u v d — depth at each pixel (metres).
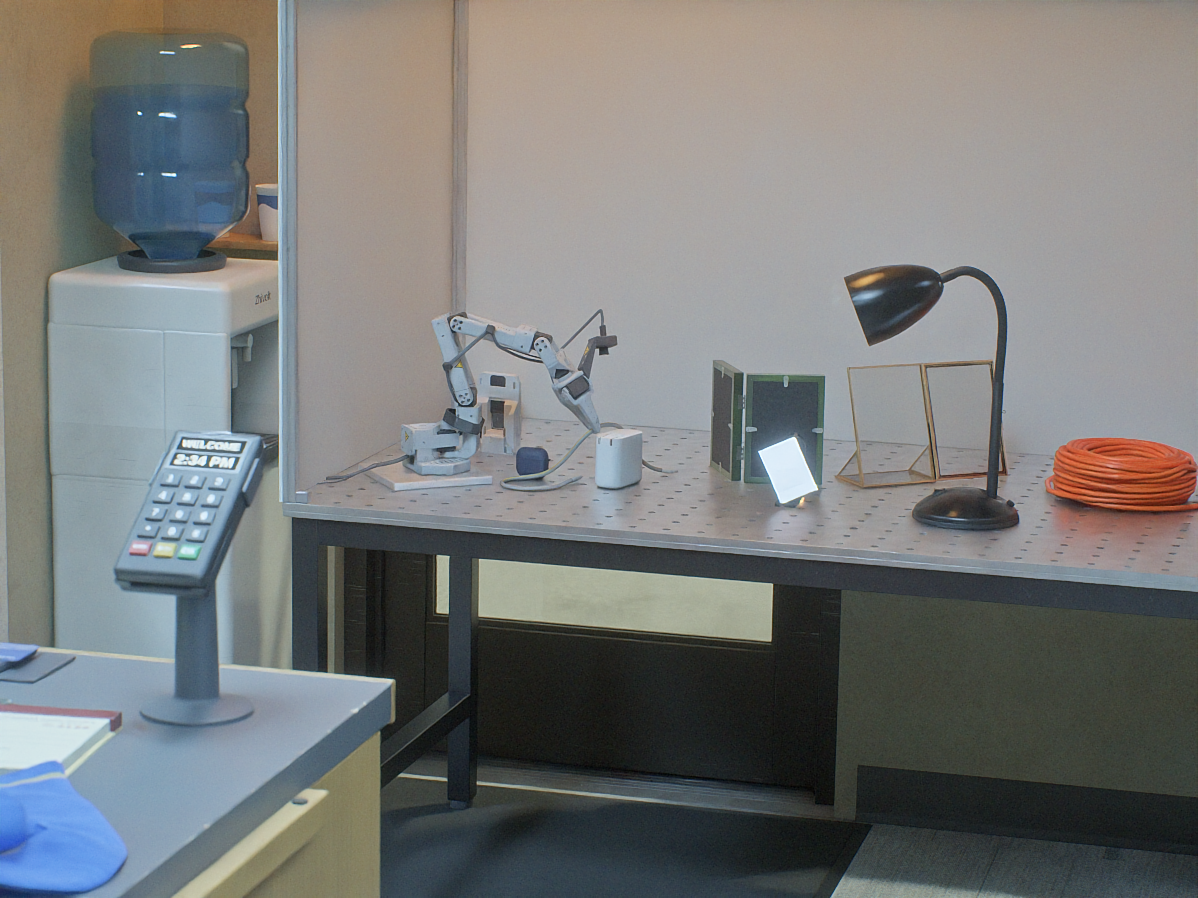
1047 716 5.170
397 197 4.863
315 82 4.481
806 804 5.359
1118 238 4.841
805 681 5.399
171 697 2.570
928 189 4.914
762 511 4.470
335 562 5.481
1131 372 4.874
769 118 4.968
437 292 5.089
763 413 4.649
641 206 5.058
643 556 4.337
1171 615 4.134
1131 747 5.141
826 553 4.247
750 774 5.459
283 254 4.400
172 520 2.504
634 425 5.132
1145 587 4.128
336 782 2.546
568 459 4.833
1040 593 4.181
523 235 5.126
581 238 5.098
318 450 4.600
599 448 4.603
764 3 4.935
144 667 2.708
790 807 5.347
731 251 5.028
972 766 5.222
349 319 4.690
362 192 4.706
